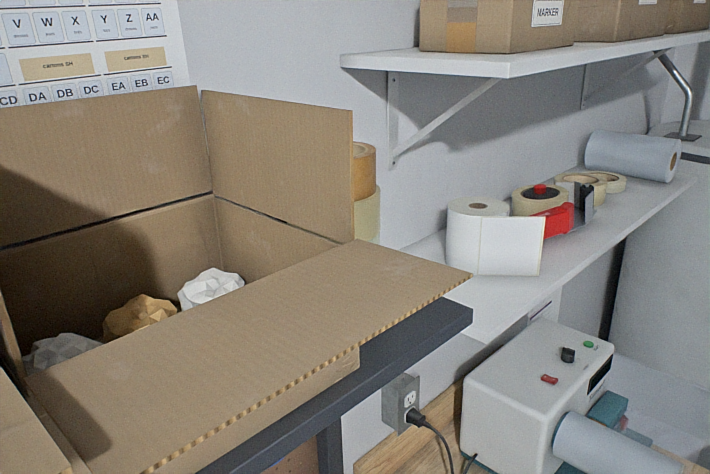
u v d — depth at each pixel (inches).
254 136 22.02
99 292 23.02
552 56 26.53
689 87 58.69
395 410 42.65
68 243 21.59
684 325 63.03
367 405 42.46
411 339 23.35
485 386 43.10
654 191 50.85
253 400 11.05
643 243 65.61
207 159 25.23
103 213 22.30
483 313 31.21
